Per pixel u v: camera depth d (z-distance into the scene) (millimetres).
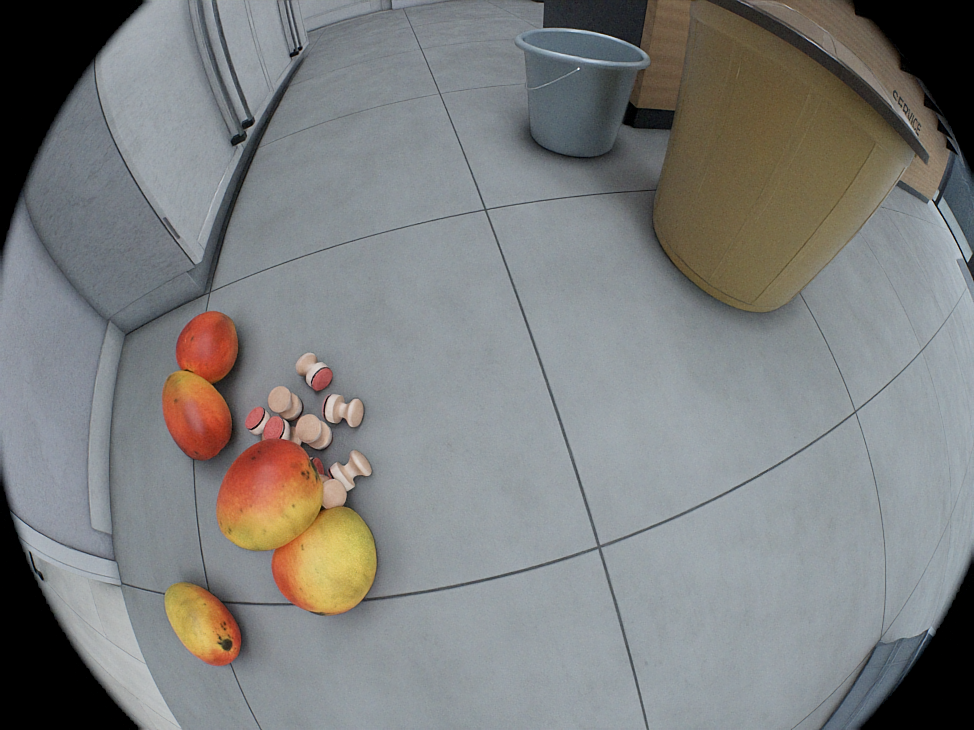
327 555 346
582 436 508
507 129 826
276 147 861
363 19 1730
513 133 817
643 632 389
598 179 738
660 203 609
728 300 590
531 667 375
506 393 535
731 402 524
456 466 492
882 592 326
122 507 424
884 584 334
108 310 504
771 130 300
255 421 457
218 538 431
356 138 836
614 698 346
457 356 560
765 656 341
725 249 504
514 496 475
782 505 449
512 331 577
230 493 307
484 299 602
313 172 777
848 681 236
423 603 414
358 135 842
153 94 287
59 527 210
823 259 420
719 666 349
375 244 658
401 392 536
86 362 436
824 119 225
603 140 723
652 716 323
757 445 493
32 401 212
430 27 1391
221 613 331
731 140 364
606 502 469
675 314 591
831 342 572
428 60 1100
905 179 982
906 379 531
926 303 655
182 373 435
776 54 208
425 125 845
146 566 383
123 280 475
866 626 300
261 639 368
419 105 904
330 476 446
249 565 418
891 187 240
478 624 403
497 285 613
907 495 409
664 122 837
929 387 517
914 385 523
